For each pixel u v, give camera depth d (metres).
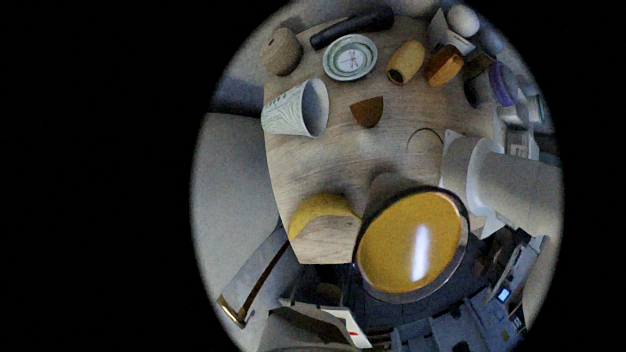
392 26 0.114
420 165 0.206
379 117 0.153
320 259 0.250
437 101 0.171
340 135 0.181
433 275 0.088
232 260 0.118
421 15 0.091
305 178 0.195
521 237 0.684
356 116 0.146
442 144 0.196
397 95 0.167
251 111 0.242
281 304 0.542
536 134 0.401
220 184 0.090
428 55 0.139
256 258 0.455
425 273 0.085
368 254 0.074
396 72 0.130
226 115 0.096
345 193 0.210
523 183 0.059
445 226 0.073
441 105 0.174
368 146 0.190
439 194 0.066
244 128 0.159
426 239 0.074
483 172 0.123
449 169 0.181
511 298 0.749
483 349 0.806
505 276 0.852
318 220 0.221
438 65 0.107
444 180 0.203
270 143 0.165
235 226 0.134
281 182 0.191
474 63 0.114
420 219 0.069
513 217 0.079
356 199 0.215
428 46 0.131
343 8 0.074
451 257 0.083
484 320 1.389
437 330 1.777
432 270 0.085
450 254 0.082
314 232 0.228
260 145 0.220
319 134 0.156
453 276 1.683
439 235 0.075
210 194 0.064
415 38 0.125
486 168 0.118
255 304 0.319
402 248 0.075
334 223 0.225
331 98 0.160
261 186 0.228
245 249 0.174
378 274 0.080
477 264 1.563
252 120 0.202
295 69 0.128
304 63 0.127
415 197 0.065
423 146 0.196
